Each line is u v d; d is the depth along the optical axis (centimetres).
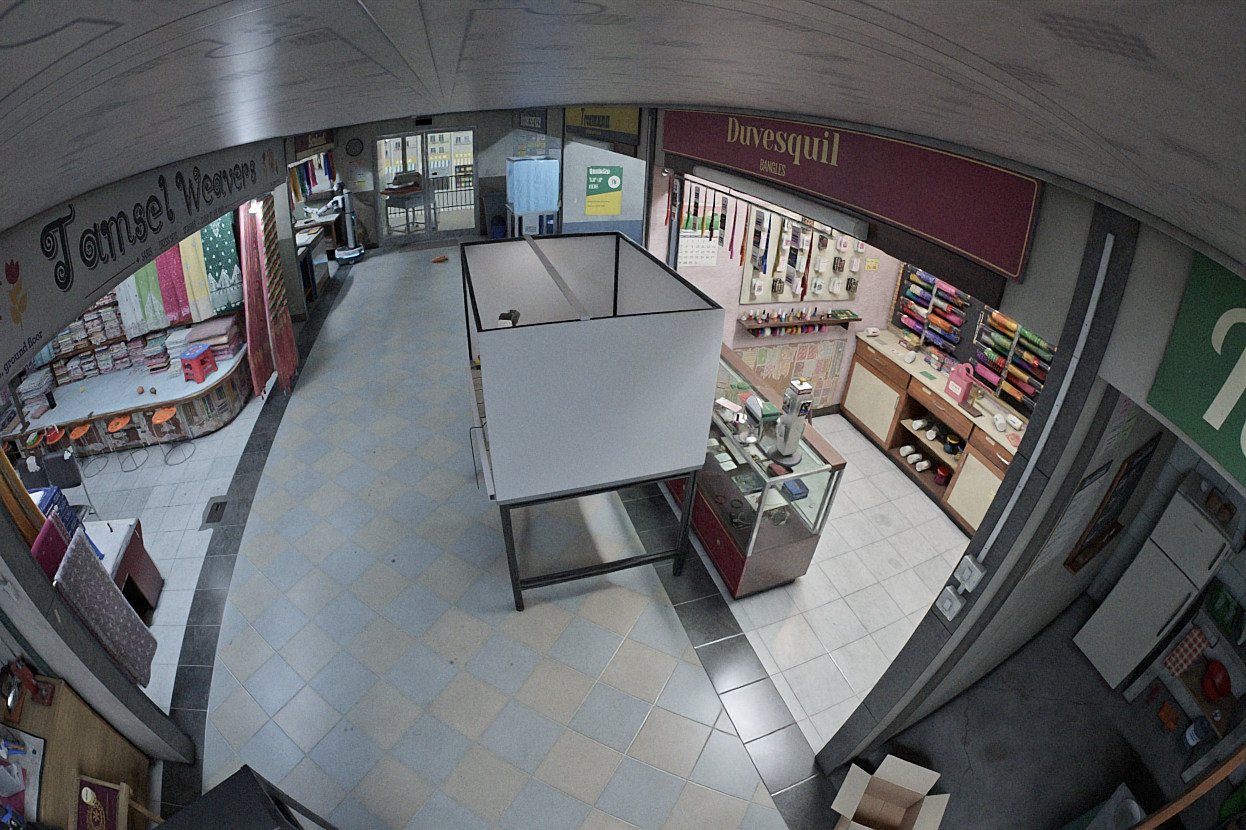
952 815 159.1
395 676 228.6
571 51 38.7
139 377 373.3
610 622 271.7
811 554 282.3
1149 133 13.3
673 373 223.5
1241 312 42.0
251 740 175.9
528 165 715.7
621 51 38.4
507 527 240.8
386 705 213.2
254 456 367.0
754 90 74.4
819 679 239.0
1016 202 92.8
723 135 215.4
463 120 838.0
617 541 324.5
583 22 24.7
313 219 798.2
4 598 75.9
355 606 262.4
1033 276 94.9
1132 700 178.9
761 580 278.5
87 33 5.5
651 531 333.2
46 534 121.3
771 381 417.3
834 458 250.4
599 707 226.7
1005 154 79.9
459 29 24.6
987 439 300.0
